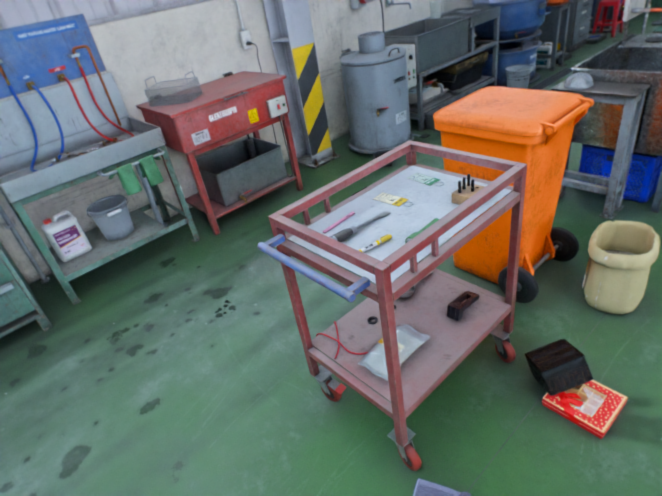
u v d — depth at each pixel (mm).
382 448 1695
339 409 1869
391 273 1260
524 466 1560
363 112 3861
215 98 2935
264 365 2138
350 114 3994
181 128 2839
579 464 1538
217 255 3040
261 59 3744
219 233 3288
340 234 1420
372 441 1725
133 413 2018
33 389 2241
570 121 1919
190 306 2612
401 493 1547
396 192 1663
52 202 3039
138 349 2370
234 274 2819
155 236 3029
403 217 1505
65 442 1942
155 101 3079
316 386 1987
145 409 2026
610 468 1512
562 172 2141
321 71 4196
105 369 2282
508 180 1436
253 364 2154
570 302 2177
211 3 3329
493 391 1828
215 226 3246
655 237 1968
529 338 2030
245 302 2565
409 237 1333
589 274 2072
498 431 1681
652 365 1817
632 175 2837
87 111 2987
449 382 1897
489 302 1832
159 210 3563
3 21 2716
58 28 2755
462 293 1902
